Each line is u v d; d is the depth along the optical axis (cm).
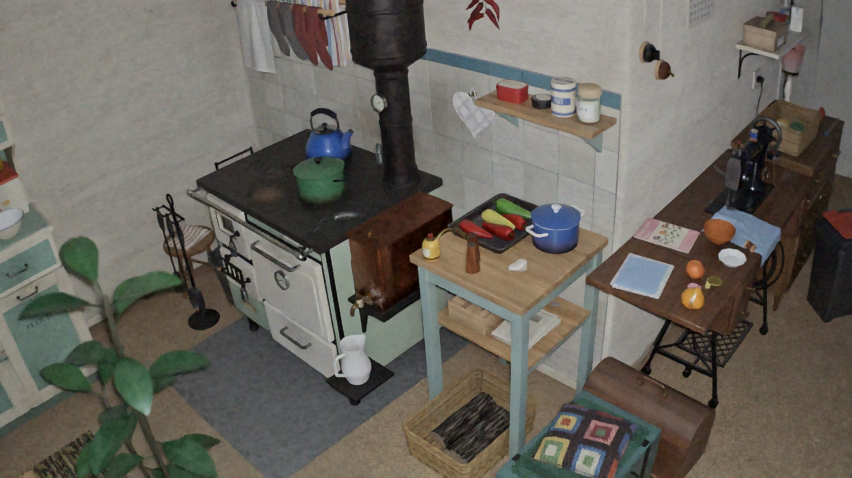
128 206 348.7
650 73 220.0
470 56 254.1
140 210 354.8
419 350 319.0
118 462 169.8
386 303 252.4
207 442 185.2
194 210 379.7
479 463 246.1
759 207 251.1
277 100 359.3
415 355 316.4
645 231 243.6
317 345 279.9
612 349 270.6
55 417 293.5
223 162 375.7
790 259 295.1
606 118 218.6
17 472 263.7
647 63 216.4
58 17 286.8
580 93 212.3
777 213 246.4
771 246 231.1
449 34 256.5
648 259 228.3
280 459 269.5
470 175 280.5
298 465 266.4
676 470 232.2
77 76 304.6
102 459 146.3
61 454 273.1
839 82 392.1
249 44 293.0
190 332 342.5
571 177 243.5
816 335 295.1
